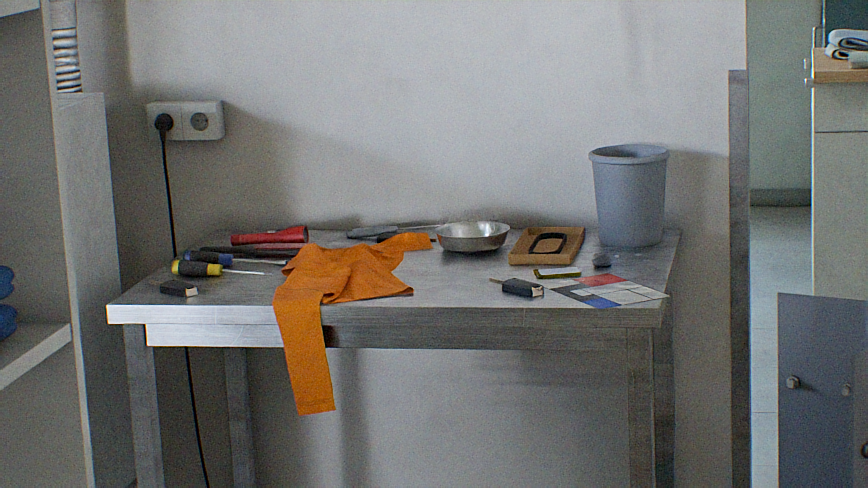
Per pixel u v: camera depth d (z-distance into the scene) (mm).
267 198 3773
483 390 3776
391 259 3432
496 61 3609
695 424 3702
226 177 3780
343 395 3841
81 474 1822
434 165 3685
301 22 3671
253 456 3868
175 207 3819
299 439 3885
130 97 3782
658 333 3590
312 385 3147
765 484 4596
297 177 3749
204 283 3324
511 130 3636
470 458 3817
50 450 1823
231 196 3788
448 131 3662
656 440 3642
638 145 3537
